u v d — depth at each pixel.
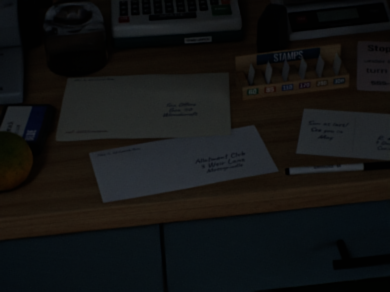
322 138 1.393
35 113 1.437
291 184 1.315
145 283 1.381
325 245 1.382
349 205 1.351
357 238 1.382
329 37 1.611
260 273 1.395
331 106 1.455
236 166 1.348
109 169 1.352
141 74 1.542
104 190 1.316
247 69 1.503
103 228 1.305
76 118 1.446
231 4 1.623
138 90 1.500
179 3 1.624
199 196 1.302
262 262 1.385
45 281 1.359
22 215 1.284
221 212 1.313
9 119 1.427
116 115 1.448
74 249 1.336
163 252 1.383
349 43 1.594
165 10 1.610
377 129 1.405
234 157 1.364
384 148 1.369
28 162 1.309
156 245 1.349
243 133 1.407
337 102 1.463
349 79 1.511
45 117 1.429
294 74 1.488
